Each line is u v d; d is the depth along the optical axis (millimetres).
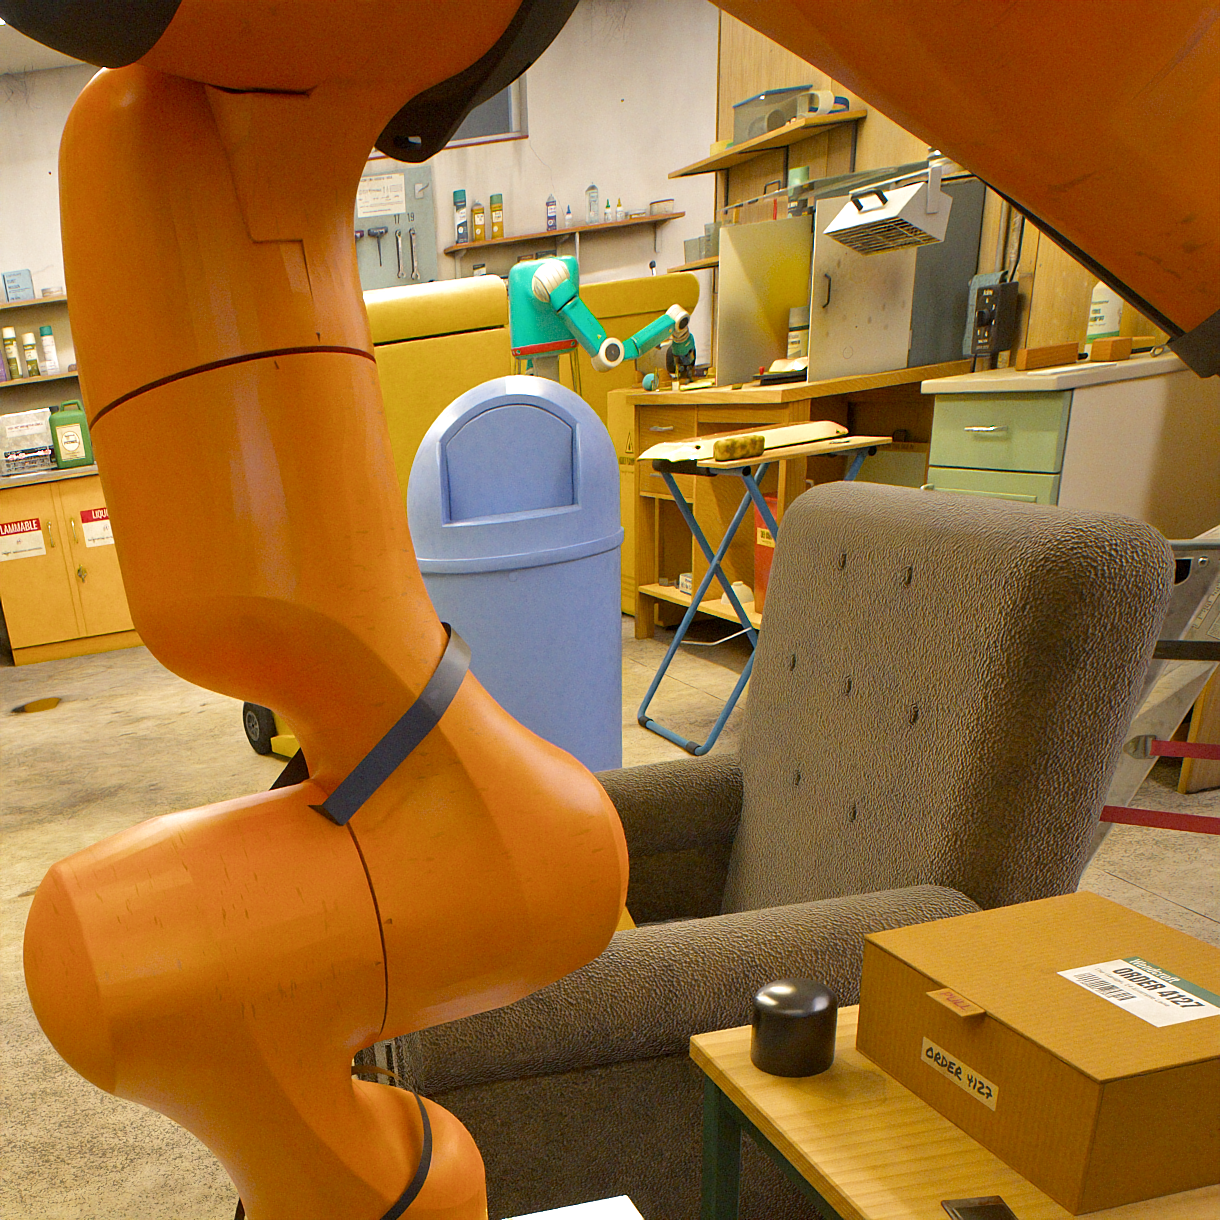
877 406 4483
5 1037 2761
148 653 6736
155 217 427
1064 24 281
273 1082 499
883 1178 951
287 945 478
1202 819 1894
